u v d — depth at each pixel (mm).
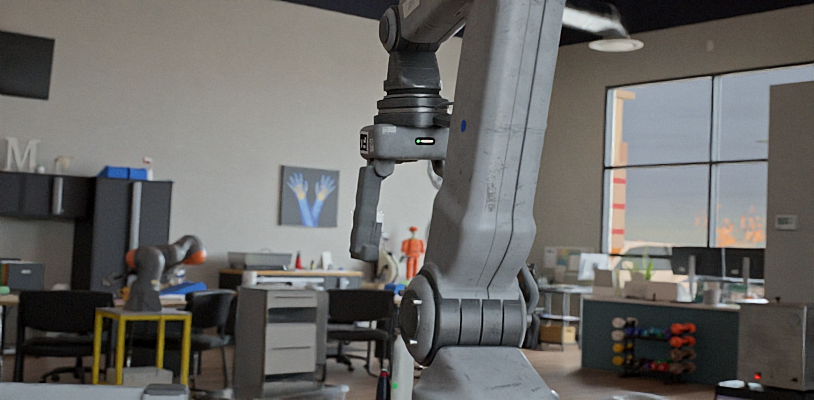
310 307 7381
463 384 666
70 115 9823
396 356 1363
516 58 667
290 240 11336
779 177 5805
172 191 9952
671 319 9127
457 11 798
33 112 9605
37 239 9610
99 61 10010
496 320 721
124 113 10161
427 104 893
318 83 11599
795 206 5718
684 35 11842
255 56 11096
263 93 11151
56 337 6830
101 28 10028
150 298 6226
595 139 12748
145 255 6268
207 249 10703
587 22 11089
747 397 5203
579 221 12854
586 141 12857
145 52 10309
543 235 13302
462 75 716
